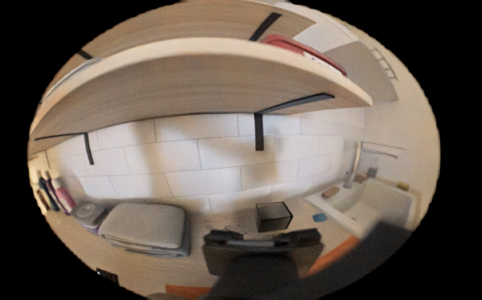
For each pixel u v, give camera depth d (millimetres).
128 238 115
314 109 206
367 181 392
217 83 94
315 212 300
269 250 60
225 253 65
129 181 262
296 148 359
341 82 66
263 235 239
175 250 149
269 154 340
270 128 319
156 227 172
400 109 174
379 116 356
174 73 61
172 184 296
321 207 302
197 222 302
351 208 401
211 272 59
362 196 411
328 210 277
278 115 315
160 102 131
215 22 84
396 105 192
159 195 295
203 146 291
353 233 145
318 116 364
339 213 245
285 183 387
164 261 124
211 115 274
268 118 310
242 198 361
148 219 192
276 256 54
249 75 77
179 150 279
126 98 84
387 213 196
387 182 312
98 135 203
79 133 149
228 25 103
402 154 236
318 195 381
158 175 281
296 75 69
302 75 67
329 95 100
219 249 67
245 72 72
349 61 119
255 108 233
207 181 318
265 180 362
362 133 475
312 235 75
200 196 325
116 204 262
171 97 119
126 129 228
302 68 55
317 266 86
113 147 229
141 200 284
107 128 209
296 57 51
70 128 85
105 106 82
